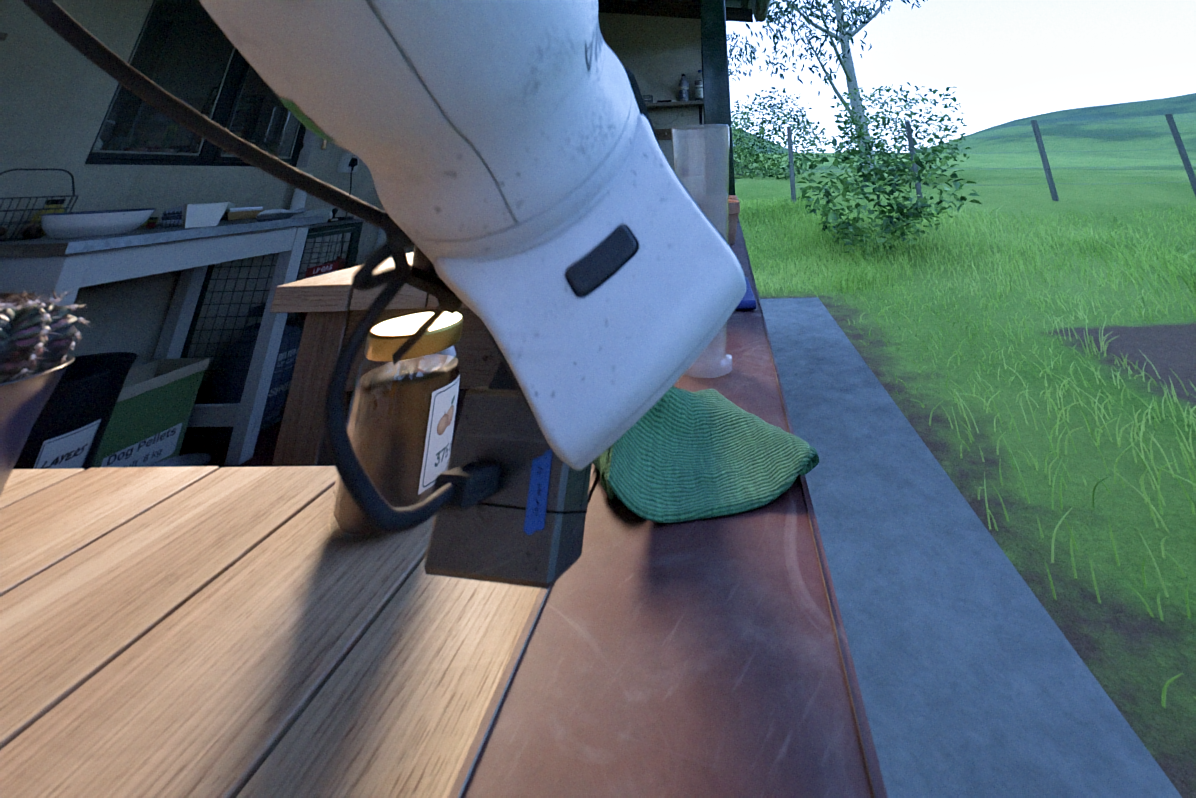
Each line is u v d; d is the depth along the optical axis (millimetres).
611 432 115
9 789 187
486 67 108
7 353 309
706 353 429
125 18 1914
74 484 383
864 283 4183
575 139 137
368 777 187
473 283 131
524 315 126
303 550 305
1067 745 845
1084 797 775
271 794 183
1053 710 899
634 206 146
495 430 151
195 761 194
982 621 1079
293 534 319
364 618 255
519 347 121
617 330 123
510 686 152
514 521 137
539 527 135
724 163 1599
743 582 188
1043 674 963
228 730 205
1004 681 952
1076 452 1701
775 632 167
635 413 118
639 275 132
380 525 109
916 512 1426
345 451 114
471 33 103
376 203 3229
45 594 278
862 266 4586
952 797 780
